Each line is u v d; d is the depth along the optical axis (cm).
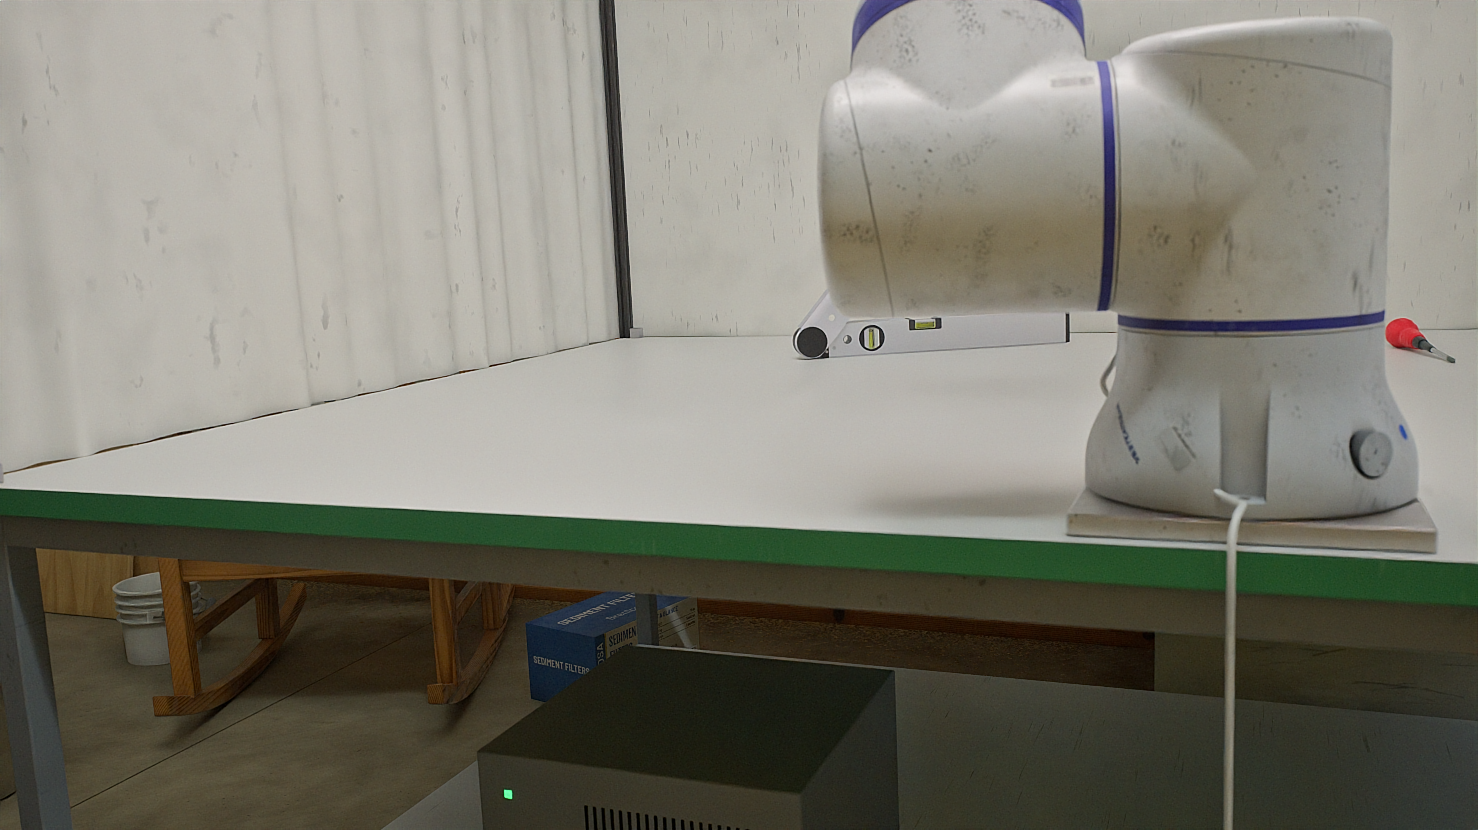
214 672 298.4
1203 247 73.9
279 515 98.5
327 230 157.5
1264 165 71.8
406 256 173.8
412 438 126.2
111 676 298.9
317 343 157.6
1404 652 202.1
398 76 171.0
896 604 81.7
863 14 84.9
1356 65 71.3
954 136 75.6
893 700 153.2
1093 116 74.2
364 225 163.8
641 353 200.3
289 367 151.6
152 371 133.7
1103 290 77.5
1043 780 171.3
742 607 321.5
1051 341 186.4
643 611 233.6
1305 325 72.8
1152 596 75.5
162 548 105.0
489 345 192.8
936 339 183.5
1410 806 159.5
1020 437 111.3
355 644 314.2
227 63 142.6
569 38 214.0
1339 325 73.2
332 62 158.5
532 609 336.5
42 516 108.3
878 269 78.3
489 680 284.5
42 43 120.4
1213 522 73.8
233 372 143.0
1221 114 72.3
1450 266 180.5
